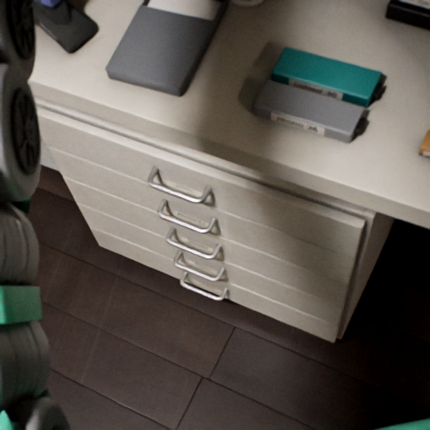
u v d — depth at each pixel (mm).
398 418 1442
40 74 967
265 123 864
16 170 423
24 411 421
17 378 420
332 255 1108
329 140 837
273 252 1209
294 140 847
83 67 957
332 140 837
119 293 1677
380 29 886
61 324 1674
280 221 1092
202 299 1629
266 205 1068
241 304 1538
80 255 1739
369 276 1519
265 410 1500
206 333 1594
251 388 1524
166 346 1600
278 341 1554
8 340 414
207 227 1198
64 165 1327
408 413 1442
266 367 1536
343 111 826
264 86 863
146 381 1577
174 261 1423
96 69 951
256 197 1060
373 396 1468
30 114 451
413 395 1455
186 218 1263
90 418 1568
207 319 1607
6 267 425
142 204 1308
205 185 1109
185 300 1637
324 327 1412
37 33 998
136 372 1590
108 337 1637
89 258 1731
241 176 1061
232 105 885
